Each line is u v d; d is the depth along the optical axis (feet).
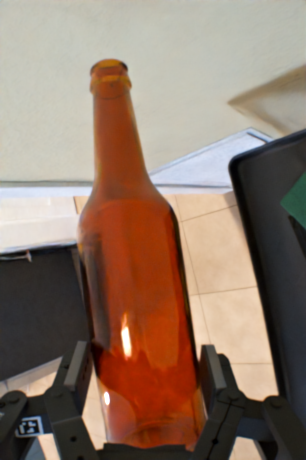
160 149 2.083
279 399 0.397
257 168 1.516
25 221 5.495
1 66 0.837
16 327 5.615
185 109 1.526
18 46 0.776
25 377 5.482
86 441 0.317
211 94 1.411
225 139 2.144
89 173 2.227
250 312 4.572
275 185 1.468
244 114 1.756
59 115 1.267
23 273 5.999
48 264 6.488
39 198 6.266
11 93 0.997
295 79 1.388
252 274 4.500
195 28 0.894
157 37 0.906
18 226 5.349
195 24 0.873
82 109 1.272
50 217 6.234
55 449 9.436
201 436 0.330
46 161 1.760
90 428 7.741
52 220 5.953
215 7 0.804
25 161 1.666
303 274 1.423
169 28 0.872
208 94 1.405
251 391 4.657
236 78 1.292
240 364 4.749
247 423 0.395
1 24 0.669
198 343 5.226
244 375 4.718
